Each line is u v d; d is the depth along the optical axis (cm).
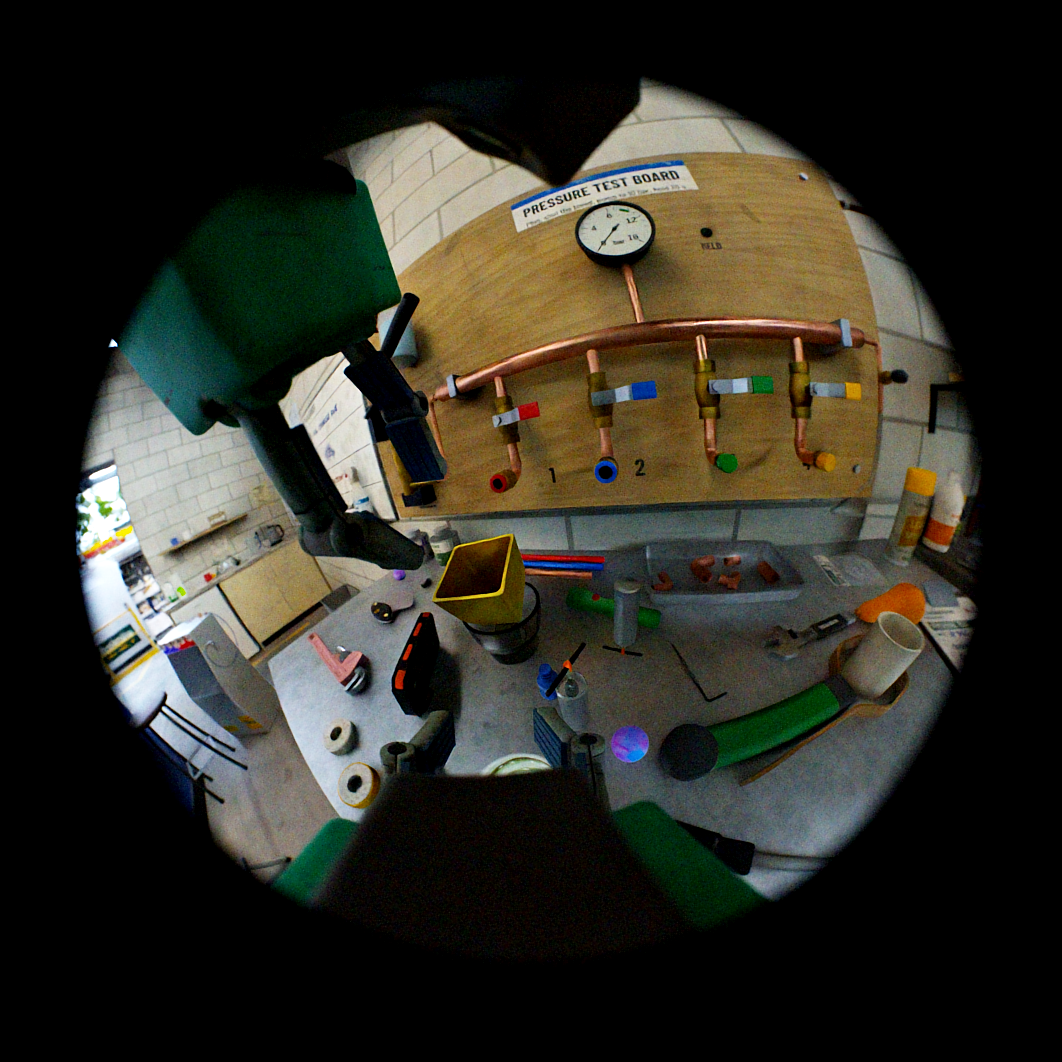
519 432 35.4
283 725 62.3
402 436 10.4
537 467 36.7
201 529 96.1
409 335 31.3
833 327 8.1
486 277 25.7
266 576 138.9
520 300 26.1
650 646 25.6
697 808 7.3
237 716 42.9
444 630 36.1
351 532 5.8
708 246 13.0
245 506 145.3
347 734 15.9
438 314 31.1
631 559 46.3
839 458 15.8
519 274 24.1
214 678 43.3
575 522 52.9
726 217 9.2
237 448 131.0
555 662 27.1
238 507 137.3
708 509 39.6
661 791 9.9
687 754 10.9
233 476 130.0
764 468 22.6
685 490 28.9
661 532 45.6
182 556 73.9
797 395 14.5
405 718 20.2
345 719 17.8
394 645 33.1
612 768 13.2
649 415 27.1
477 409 36.5
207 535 102.4
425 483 42.3
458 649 31.6
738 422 22.2
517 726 19.3
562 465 35.0
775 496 23.0
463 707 22.0
